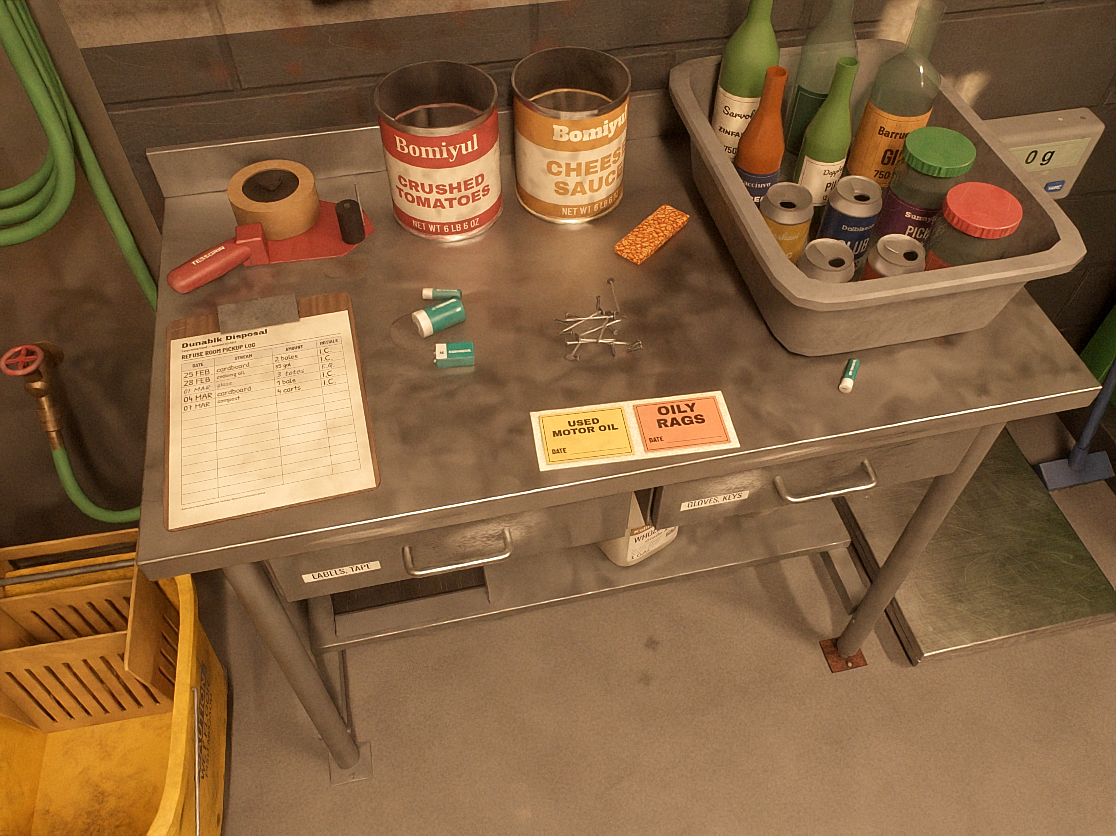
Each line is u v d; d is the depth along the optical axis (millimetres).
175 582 1445
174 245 1210
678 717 1705
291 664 1240
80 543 1406
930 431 1063
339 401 1039
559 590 1642
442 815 1589
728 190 1064
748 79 1155
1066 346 1117
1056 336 1127
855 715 1713
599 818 1590
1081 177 1698
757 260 1008
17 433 1583
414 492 966
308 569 1043
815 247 1038
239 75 1177
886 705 1726
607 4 1217
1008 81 1478
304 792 1610
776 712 1714
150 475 975
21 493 1706
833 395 1061
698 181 1267
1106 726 1707
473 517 982
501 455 999
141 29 1105
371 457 991
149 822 1479
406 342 1104
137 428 1641
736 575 1897
